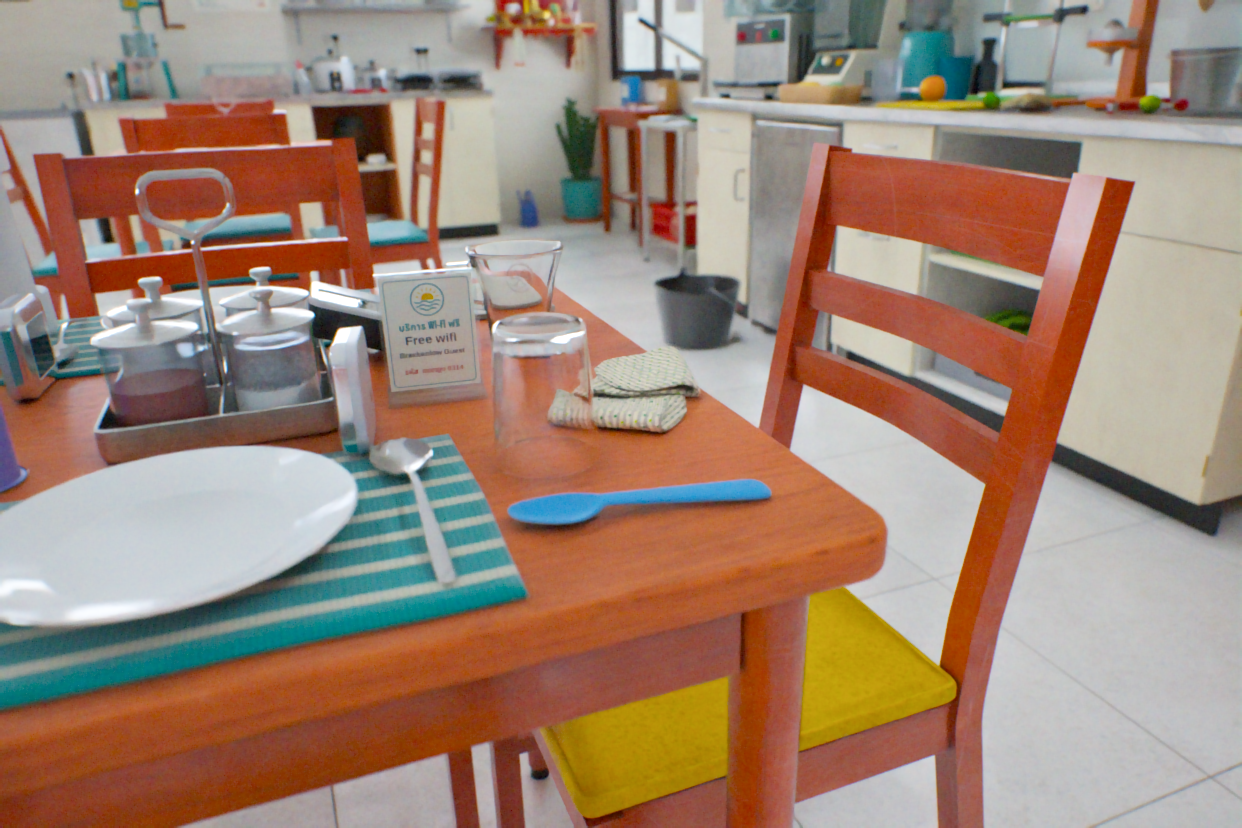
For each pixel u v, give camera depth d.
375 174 5.856
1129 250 1.966
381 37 5.606
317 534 0.455
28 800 0.406
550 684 0.491
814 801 1.288
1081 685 1.512
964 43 3.059
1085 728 1.415
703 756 0.749
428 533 0.469
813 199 1.039
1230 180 1.739
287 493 0.519
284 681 0.384
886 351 2.812
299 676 0.387
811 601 0.956
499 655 0.419
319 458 0.539
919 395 0.910
